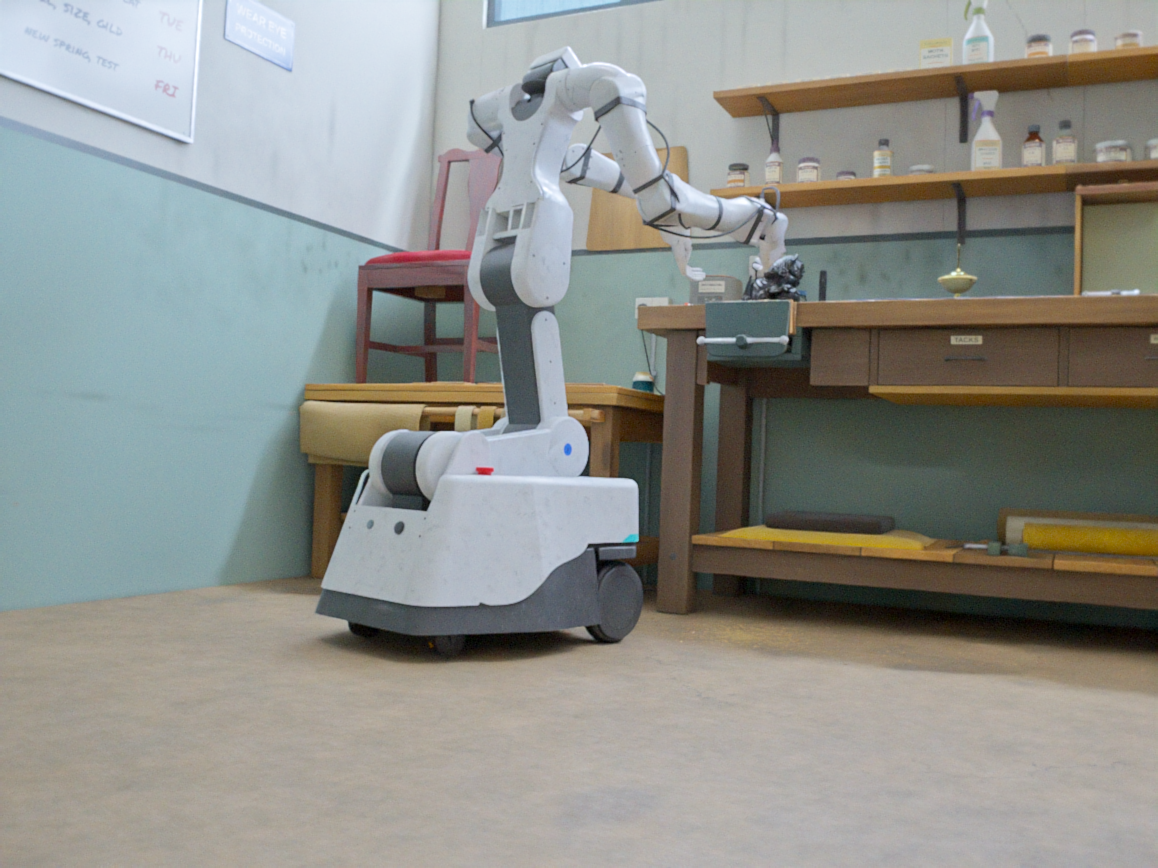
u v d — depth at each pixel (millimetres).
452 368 4047
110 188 2759
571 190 3858
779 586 3473
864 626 2874
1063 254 3138
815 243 3464
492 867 1082
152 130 2880
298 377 3455
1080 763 1553
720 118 3622
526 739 1587
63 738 1470
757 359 2858
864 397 3290
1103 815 1312
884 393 2803
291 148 3391
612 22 3813
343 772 1382
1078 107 3134
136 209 2839
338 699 1789
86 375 2710
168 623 2461
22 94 2515
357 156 3700
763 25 3568
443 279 3476
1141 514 2931
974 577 2662
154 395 2916
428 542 2166
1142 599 2495
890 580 2751
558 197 2520
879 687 2066
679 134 3685
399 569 2187
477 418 3129
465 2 4088
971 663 2363
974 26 3140
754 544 2887
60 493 2649
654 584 3661
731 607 3163
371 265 3590
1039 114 3181
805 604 3296
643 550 3316
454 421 3266
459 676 2021
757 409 3528
